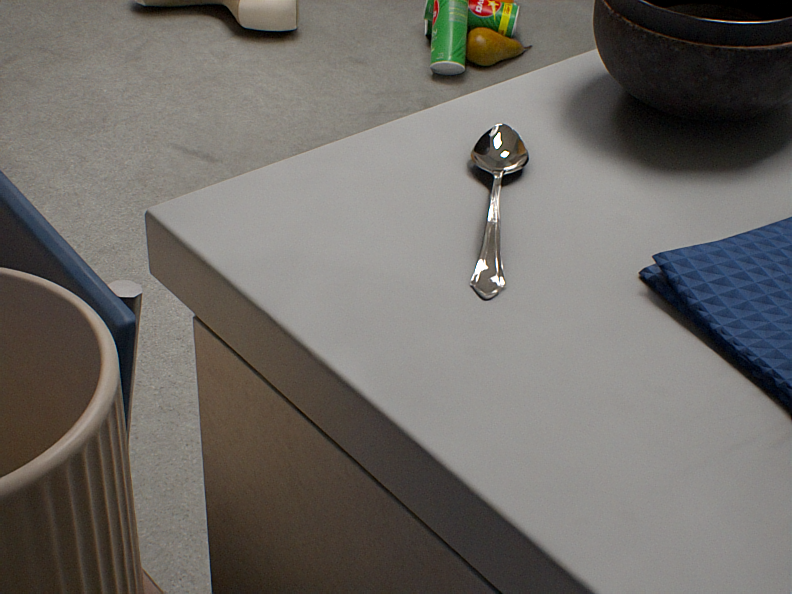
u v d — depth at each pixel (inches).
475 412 21.43
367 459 22.25
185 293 25.62
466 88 106.82
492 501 19.92
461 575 21.14
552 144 28.07
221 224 25.46
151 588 26.88
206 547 68.07
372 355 22.50
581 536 19.38
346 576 24.32
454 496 20.51
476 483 20.18
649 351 22.74
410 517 21.78
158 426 75.06
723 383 22.13
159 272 26.23
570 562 18.99
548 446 20.85
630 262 24.78
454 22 106.67
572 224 25.73
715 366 22.47
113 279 85.78
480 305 23.65
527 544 19.40
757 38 26.54
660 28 26.90
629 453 20.77
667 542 19.33
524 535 19.47
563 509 19.80
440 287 24.04
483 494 20.04
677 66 26.97
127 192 93.81
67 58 109.32
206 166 96.74
